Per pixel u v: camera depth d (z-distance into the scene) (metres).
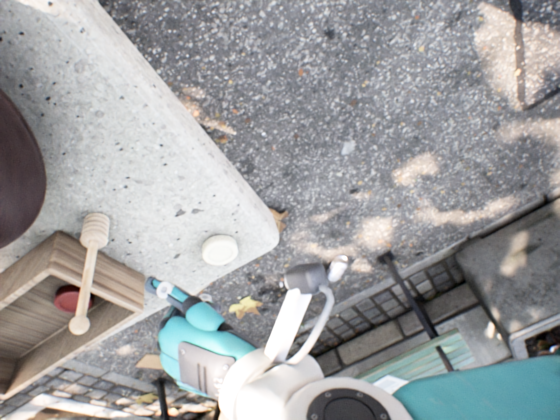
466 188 1.583
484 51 1.161
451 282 2.112
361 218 1.562
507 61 1.205
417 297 2.116
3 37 0.228
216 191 0.343
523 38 1.162
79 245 0.340
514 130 1.419
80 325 0.255
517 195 1.697
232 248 0.383
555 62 1.251
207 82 1.031
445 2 1.031
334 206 1.476
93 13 0.243
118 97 0.266
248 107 1.108
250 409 0.180
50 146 0.279
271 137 1.195
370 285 1.932
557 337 1.649
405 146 1.349
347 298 1.968
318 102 1.150
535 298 1.535
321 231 1.560
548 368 0.198
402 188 1.494
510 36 1.147
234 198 0.357
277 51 1.018
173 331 0.237
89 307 0.387
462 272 1.913
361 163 1.356
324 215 1.498
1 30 0.225
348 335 2.256
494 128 1.389
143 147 0.297
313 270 0.189
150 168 0.311
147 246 0.369
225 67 1.015
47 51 0.237
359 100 1.178
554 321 1.459
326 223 1.534
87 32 0.238
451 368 1.402
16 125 0.239
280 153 1.244
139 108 0.276
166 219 0.352
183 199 0.340
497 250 1.725
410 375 1.638
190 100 1.054
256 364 0.206
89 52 0.244
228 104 1.087
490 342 1.907
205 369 0.220
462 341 1.510
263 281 1.704
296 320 0.205
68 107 0.263
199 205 0.349
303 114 1.165
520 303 1.553
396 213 1.590
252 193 0.396
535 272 1.589
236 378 0.203
